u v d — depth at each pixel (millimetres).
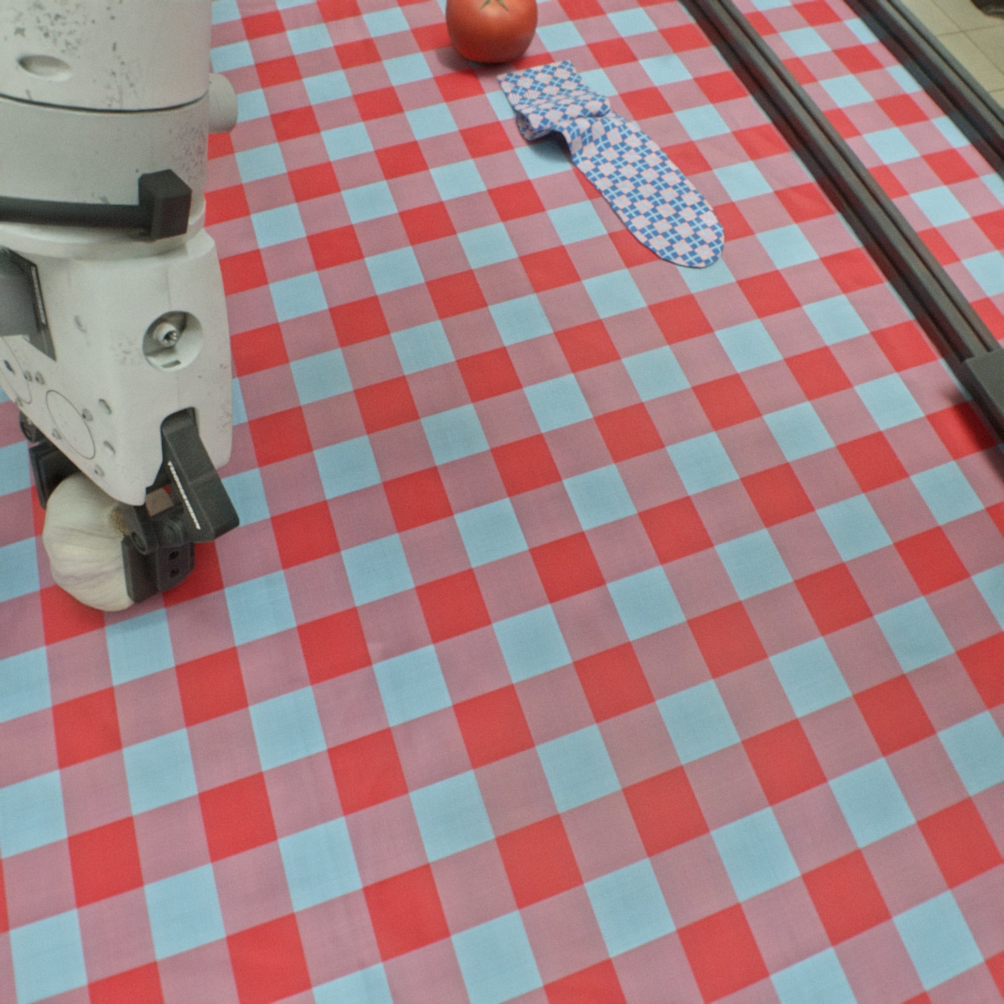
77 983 273
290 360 393
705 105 481
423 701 320
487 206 440
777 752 312
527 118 463
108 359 209
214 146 461
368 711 318
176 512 273
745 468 369
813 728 316
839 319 408
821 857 295
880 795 305
